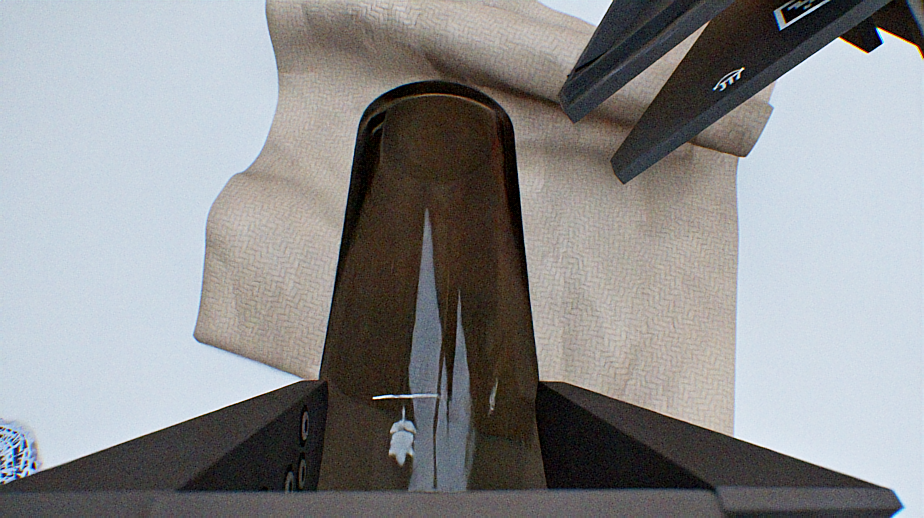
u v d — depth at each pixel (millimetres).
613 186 325
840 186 332
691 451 79
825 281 310
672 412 279
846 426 282
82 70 383
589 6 389
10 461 284
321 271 287
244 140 358
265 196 299
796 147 342
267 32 390
